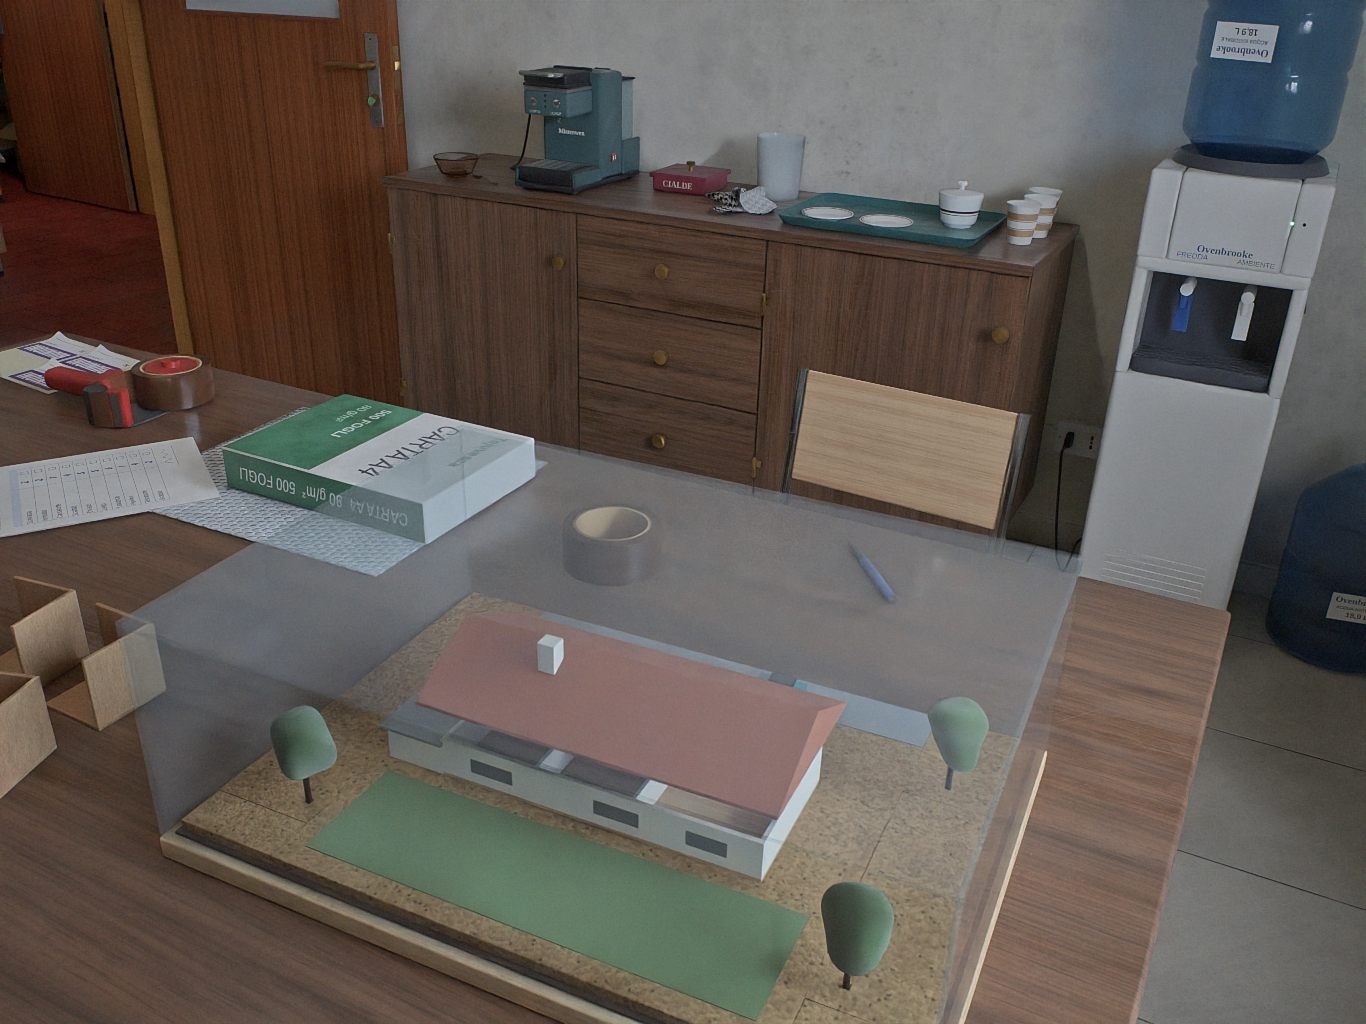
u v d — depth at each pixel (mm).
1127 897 855
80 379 1650
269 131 3498
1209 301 2364
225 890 841
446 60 3306
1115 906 847
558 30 3110
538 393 3012
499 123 3302
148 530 1333
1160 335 2432
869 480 1739
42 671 1053
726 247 2611
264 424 1614
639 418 2894
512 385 3041
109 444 1549
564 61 3136
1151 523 2475
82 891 836
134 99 5895
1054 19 2550
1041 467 2943
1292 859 1994
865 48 2759
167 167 3810
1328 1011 1708
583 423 2981
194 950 791
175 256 3932
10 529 1318
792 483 2760
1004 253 2398
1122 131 2570
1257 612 2734
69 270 5145
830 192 2931
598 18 3044
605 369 2887
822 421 1759
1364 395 2543
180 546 1301
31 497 1393
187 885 844
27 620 1027
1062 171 2659
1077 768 988
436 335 3098
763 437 2750
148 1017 741
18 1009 744
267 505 1391
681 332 2747
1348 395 2557
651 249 2701
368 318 3601
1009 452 1629
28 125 6366
